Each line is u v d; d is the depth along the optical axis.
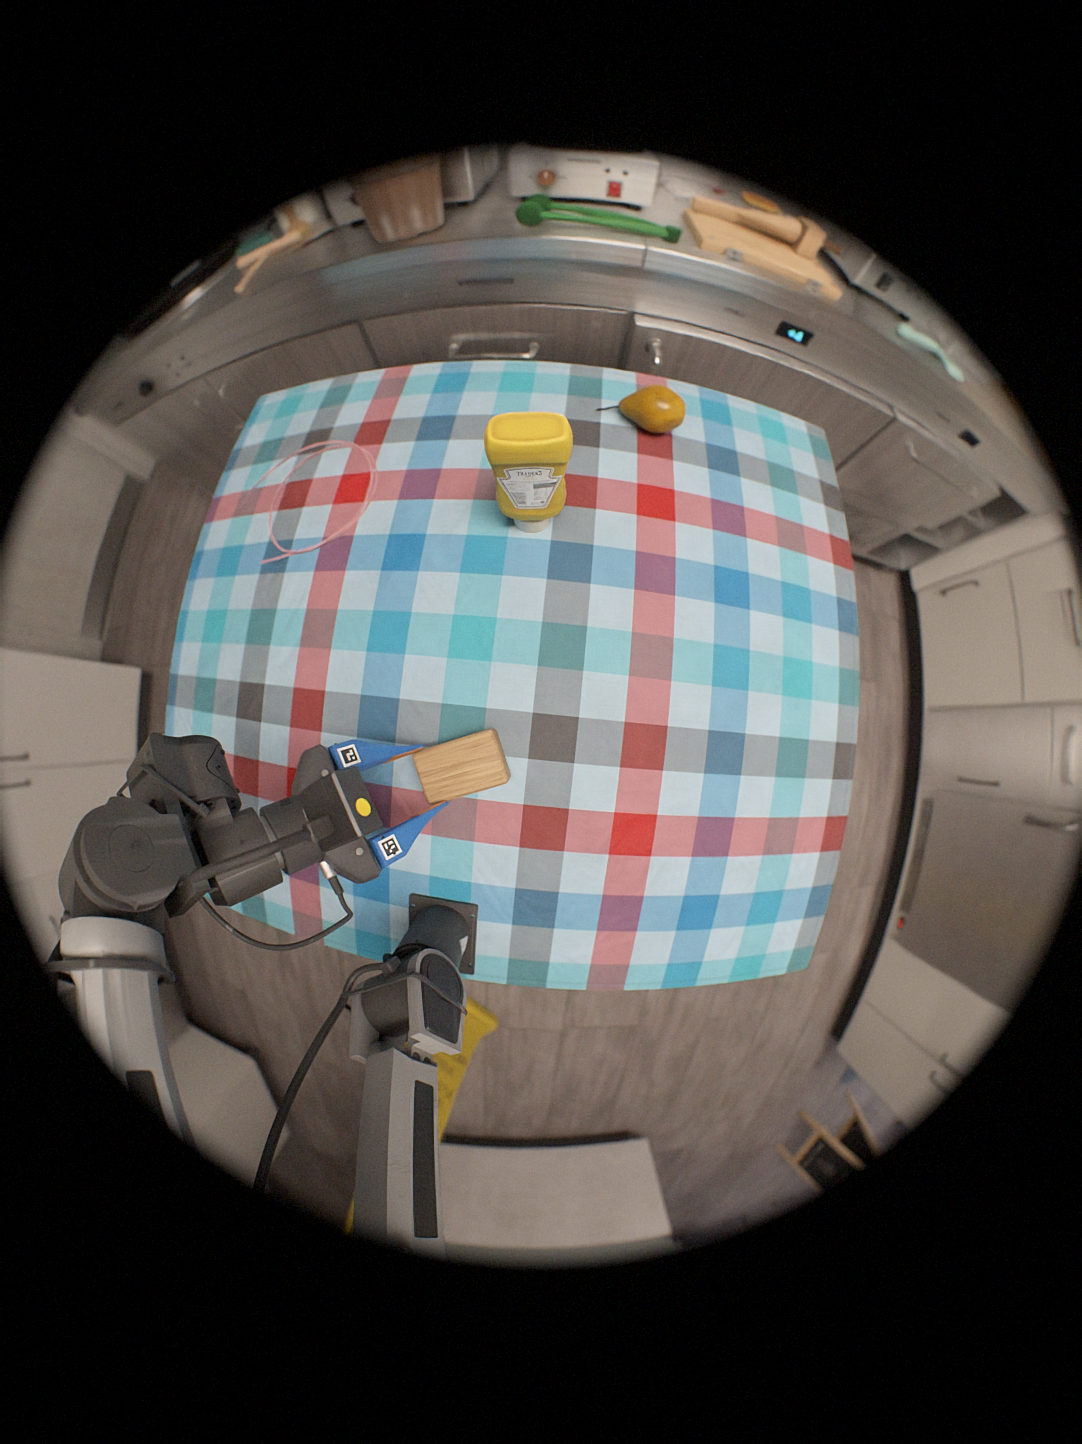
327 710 0.371
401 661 0.373
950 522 0.736
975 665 0.754
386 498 0.381
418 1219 0.065
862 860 1.108
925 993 0.660
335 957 1.097
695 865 0.364
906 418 0.399
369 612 0.375
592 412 0.386
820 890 0.362
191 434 0.566
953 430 0.356
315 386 0.391
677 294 0.344
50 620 0.802
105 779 0.848
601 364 0.530
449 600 0.375
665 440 0.384
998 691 0.655
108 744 0.872
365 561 0.378
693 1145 1.039
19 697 0.458
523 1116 1.061
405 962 0.242
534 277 0.345
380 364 0.533
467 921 0.357
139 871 0.098
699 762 0.369
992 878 0.560
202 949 1.090
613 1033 1.084
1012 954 0.384
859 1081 1.040
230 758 0.369
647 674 0.372
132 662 1.144
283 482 0.380
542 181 0.212
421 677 0.372
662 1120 1.054
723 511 0.380
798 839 0.365
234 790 0.199
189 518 1.171
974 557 0.707
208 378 0.417
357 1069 1.070
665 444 0.384
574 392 0.387
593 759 0.369
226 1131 0.579
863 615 1.147
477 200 0.269
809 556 0.378
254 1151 0.644
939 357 0.250
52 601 0.798
